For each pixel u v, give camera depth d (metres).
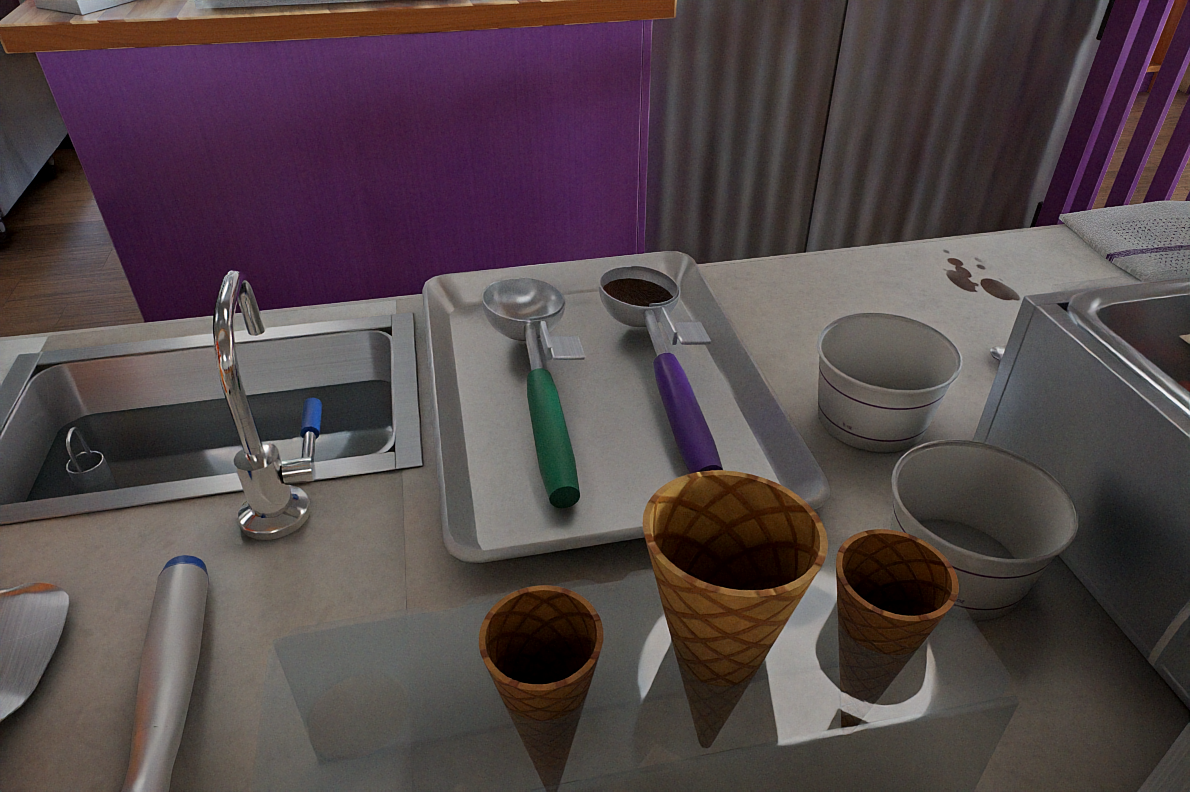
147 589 0.500
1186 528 0.421
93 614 0.487
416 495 0.560
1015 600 0.469
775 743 0.422
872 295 0.755
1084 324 0.485
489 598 0.493
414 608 0.488
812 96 1.893
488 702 0.441
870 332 0.624
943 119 1.999
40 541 0.531
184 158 1.574
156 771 0.384
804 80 1.863
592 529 0.534
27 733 0.430
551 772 0.367
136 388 0.703
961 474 0.517
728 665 0.320
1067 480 0.499
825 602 0.490
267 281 1.751
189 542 0.529
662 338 0.648
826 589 0.497
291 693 0.446
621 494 0.558
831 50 1.840
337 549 0.523
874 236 2.152
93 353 0.686
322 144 1.607
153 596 0.496
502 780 0.408
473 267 1.826
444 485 0.531
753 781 0.407
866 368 0.639
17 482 0.622
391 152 1.642
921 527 0.452
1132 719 0.433
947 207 2.148
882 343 0.627
